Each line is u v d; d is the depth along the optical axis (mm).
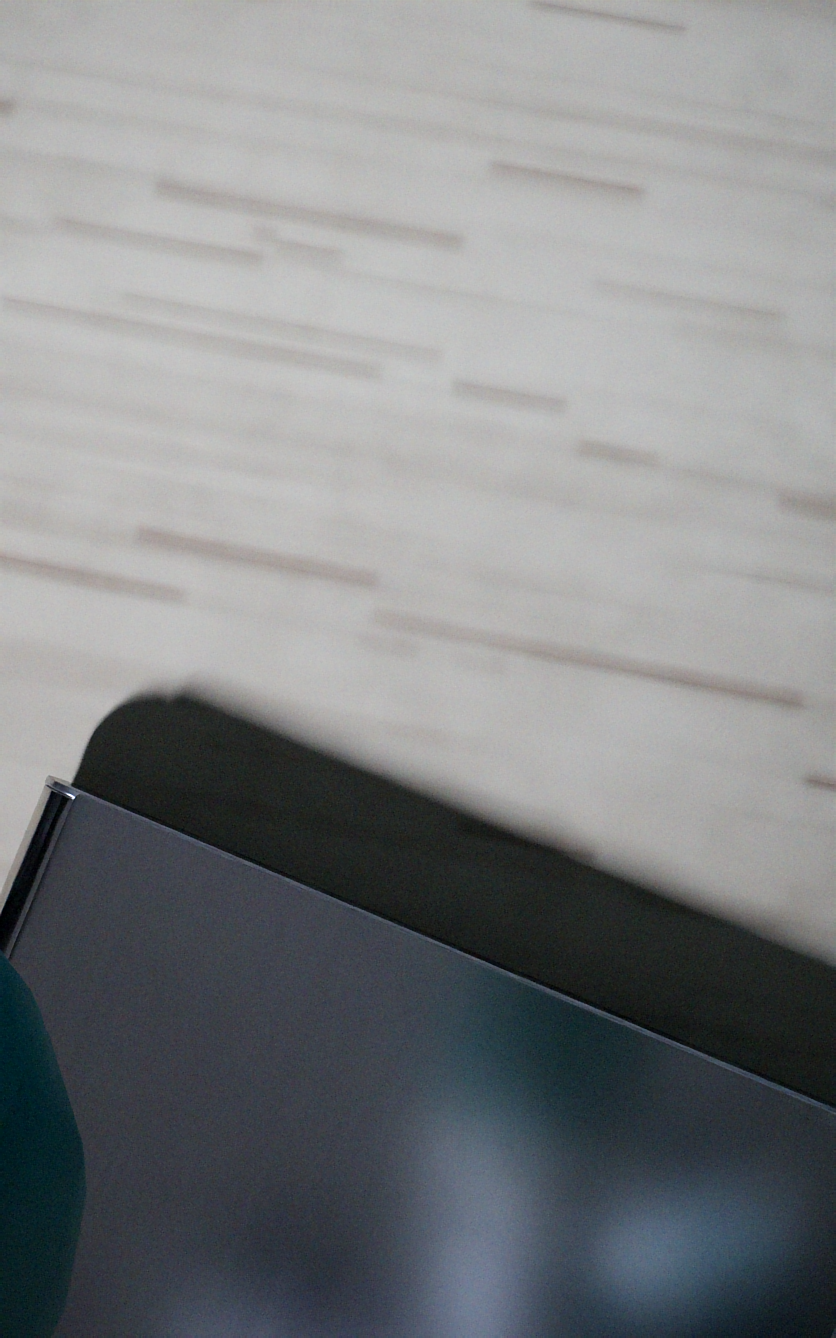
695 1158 257
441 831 267
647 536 266
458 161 269
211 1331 260
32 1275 104
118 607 270
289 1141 260
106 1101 261
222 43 272
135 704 269
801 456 265
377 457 269
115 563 270
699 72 268
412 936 260
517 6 269
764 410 266
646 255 267
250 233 271
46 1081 105
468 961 259
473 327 268
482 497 268
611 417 267
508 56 269
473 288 269
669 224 267
